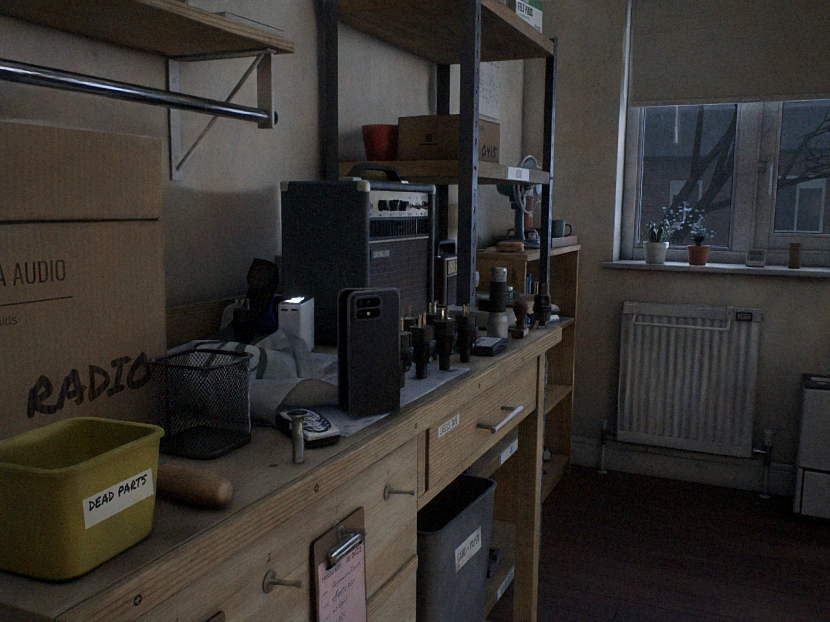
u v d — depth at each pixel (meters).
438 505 1.751
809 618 2.182
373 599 0.948
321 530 0.833
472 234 1.739
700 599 2.281
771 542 2.674
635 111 3.358
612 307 3.322
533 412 1.633
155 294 0.855
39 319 0.722
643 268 3.212
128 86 1.043
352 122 2.012
